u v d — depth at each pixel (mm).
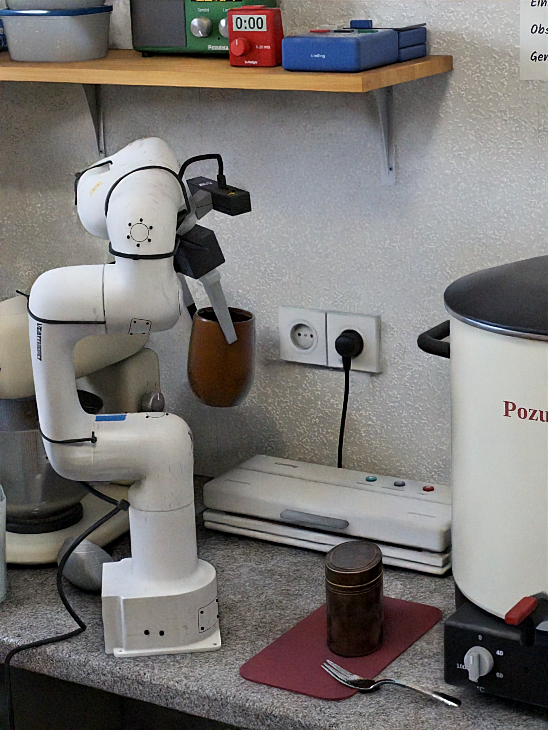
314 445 2457
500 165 2181
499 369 1719
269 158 2369
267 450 2505
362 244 2324
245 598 2127
